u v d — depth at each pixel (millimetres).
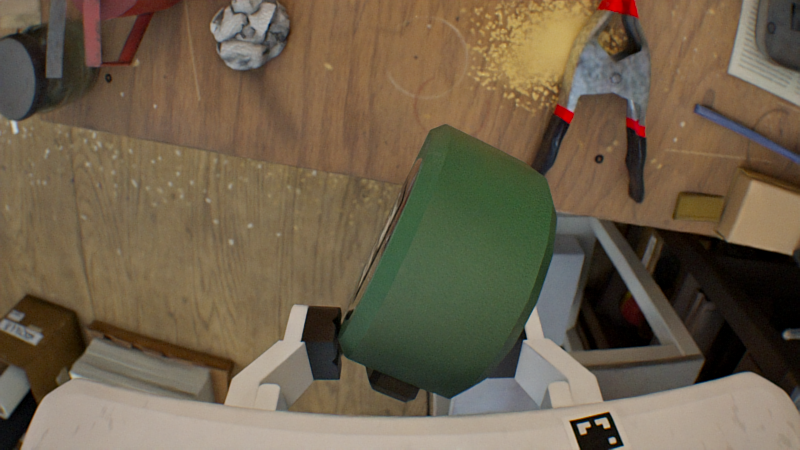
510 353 135
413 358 115
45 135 1349
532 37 336
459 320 110
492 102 355
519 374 137
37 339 1384
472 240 112
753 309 675
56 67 225
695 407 93
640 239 1212
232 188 1377
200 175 1368
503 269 111
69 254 1505
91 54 263
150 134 375
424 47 343
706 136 353
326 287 1474
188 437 93
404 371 121
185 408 101
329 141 370
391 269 111
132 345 1541
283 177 1357
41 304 1564
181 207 1407
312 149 373
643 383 618
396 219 121
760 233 352
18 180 1415
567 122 328
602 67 314
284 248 1435
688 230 383
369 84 354
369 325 113
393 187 1352
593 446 89
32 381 1266
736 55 325
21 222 1476
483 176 122
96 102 367
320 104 361
